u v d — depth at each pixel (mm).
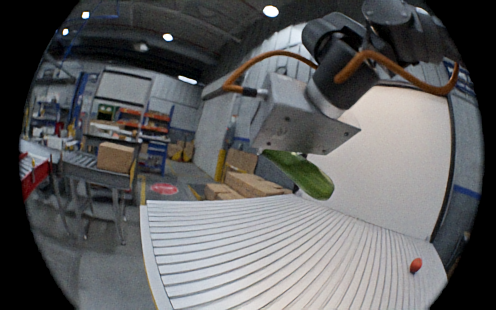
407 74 51
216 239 420
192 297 181
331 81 107
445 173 287
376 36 59
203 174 4343
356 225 669
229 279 263
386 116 698
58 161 377
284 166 234
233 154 3595
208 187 2097
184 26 4198
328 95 117
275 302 207
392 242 423
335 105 123
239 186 2093
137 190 1975
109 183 775
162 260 252
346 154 933
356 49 101
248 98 3472
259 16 3555
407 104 553
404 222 506
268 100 137
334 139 178
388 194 649
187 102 6245
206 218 536
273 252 411
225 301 194
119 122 3971
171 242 332
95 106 3368
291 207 877
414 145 525
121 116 4300
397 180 612
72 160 557
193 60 7488
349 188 882
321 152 213
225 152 3927
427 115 421
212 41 5387
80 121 2864
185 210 545
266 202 882
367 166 799
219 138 4220
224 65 4986
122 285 431
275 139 174
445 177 284
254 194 1836
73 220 557
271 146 190
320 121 143
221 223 527
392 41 52
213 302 191
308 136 170
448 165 267
